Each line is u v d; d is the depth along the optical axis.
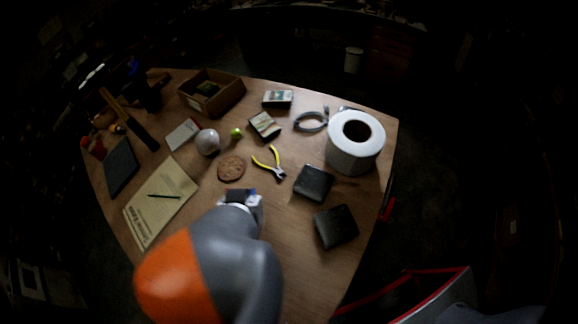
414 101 1.673
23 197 0.688
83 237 1.238
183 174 0.547
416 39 1.113
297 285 0.354
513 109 0.732
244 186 0.506
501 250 0.559
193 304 0.114
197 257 0.143
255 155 0.557
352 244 0.387
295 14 1.549
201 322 0.115
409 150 1.366
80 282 0.917
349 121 0.453
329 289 0.339
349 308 0.704
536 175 0.422
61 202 1.398
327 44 2.529
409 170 1.272
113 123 0.838
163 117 0.743
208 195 0.504
